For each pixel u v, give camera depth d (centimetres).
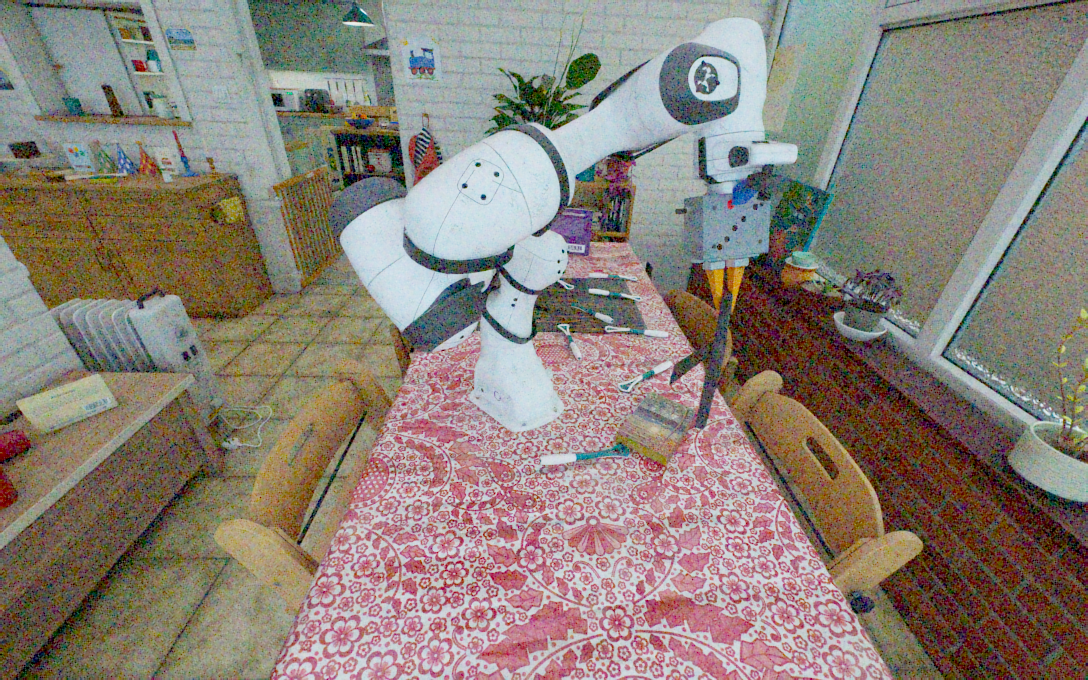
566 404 93.9
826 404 163.9
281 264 294.0
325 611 55.1
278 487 73.5
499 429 86.3
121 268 247.0
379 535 65.2
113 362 158.5
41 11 234.7
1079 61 100.6
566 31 231.1
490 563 62.0
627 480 76.3
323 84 617.9
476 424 87.3
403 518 67.8
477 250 42.9
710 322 128.4
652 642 54.0
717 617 56.9
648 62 51.3
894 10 152.6
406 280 45.9
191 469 152.0
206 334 253.2
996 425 115.4
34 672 109.3
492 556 63.0
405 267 45.8
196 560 136.0
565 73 240.9
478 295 49.5
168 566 134.0
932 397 125.3
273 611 124.0
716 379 51.4
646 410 89.8
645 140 56.3
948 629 115.4
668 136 53.6
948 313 130.9
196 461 154.2
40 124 246.2
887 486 135.6
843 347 150.8
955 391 128.6
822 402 166.1
